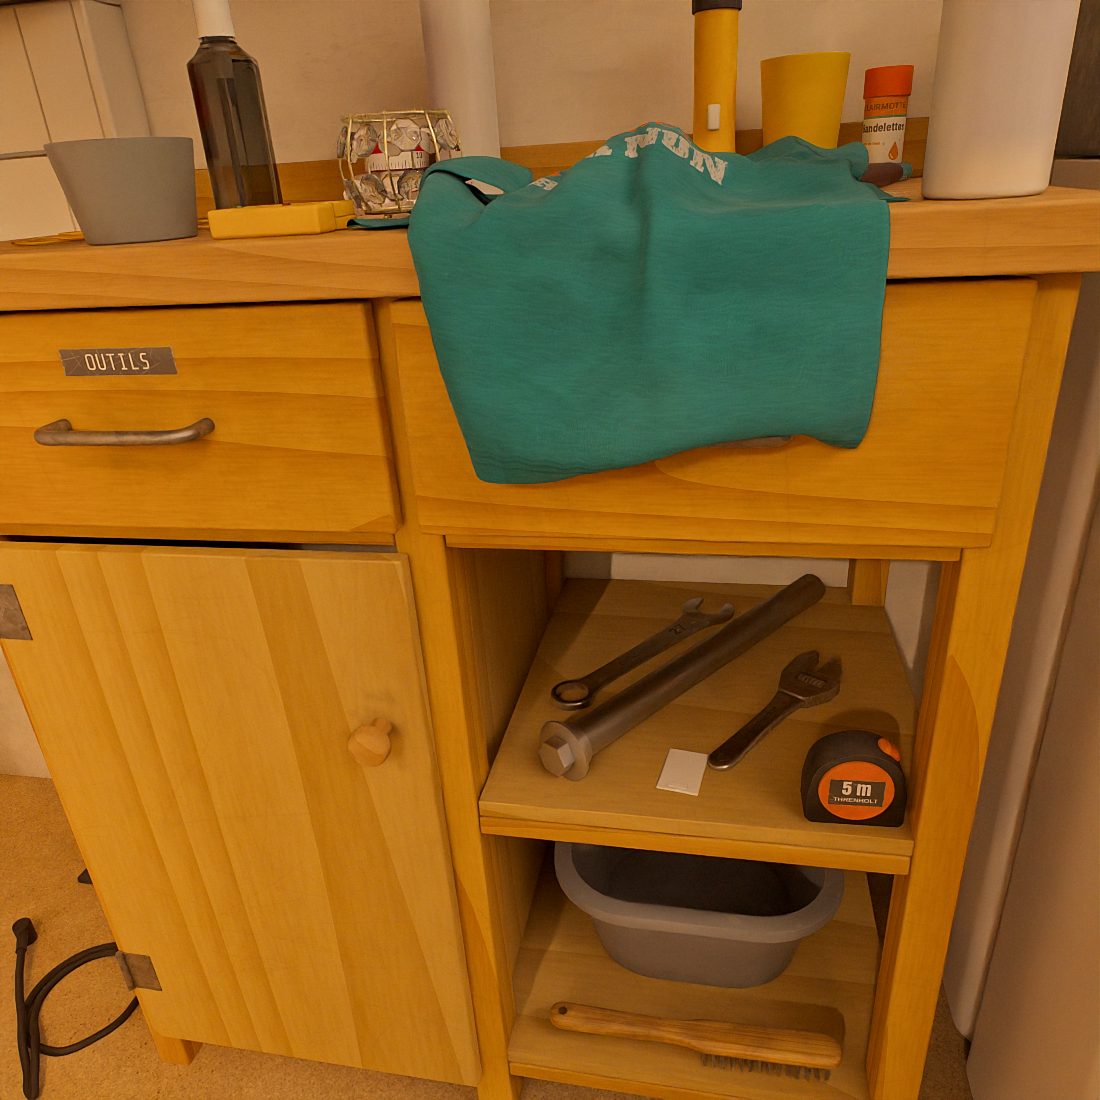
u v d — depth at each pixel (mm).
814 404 433
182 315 527
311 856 716
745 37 773
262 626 620
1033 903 682
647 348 442
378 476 548
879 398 466
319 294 490
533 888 978
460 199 471
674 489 512
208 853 741
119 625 647
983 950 826
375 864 705
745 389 438
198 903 773
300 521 574
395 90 850
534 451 471
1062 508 648
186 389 548
